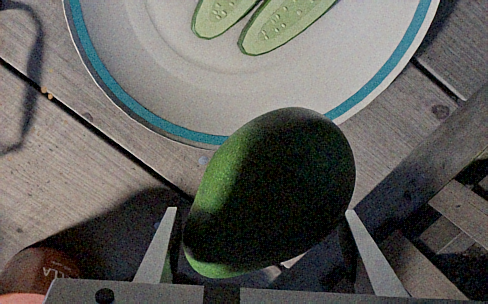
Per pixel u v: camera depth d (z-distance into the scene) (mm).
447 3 389
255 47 390
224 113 408
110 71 396
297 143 206
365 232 217
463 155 1210
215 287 165
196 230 235
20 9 401
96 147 434
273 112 226
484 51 399
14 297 377
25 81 420
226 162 221
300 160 204
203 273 241
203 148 408
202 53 402
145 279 203
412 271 1089
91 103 423
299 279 1327
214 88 407
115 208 451
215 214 223
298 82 402
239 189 213
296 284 1332
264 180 208
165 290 168
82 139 432
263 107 406
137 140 431
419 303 150
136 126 427
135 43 397
